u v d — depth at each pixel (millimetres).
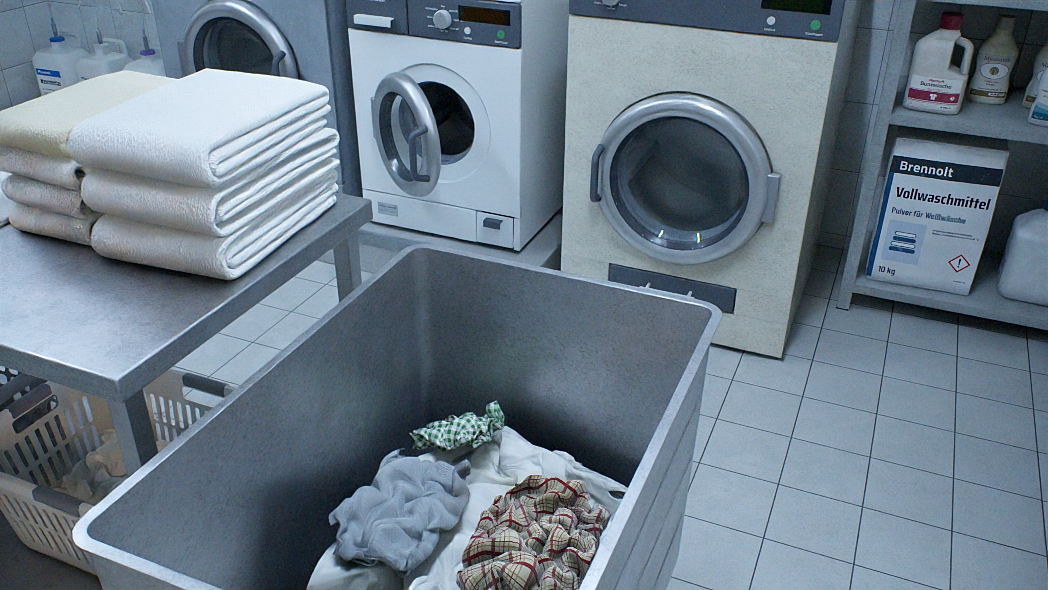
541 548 1410
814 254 3268
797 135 2418
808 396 2616
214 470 1244
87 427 1978
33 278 1384
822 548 2103
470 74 2791
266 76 1537
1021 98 2830
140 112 1369
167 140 1282
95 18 4062
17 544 1828
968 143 2723
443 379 1790
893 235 2915
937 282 2933
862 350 2826
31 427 1851
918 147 2766
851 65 3112
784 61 2343
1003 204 3123
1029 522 2181
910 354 2808
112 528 1085
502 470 1662
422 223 3131
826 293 3134
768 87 2390
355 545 1420
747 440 2442
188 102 1411
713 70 2427
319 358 1435
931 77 2652
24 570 1769
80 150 1323
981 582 2018
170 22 3165
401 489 1482
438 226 3109
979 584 2013
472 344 1719
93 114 1436
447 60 2800
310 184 1533
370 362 1589
